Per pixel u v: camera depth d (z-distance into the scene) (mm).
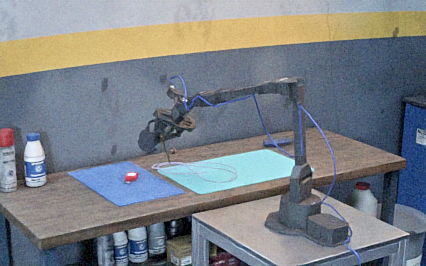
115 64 2799
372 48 3501
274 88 2305
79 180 2716
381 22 3478
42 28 2581
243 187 2697
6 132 2524
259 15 3086
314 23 3260
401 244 2432
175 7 2855
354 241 2369
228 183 2721
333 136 3316
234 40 3061
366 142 3686
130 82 2862
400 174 3845
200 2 2909
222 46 3039
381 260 3230
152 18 2817
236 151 3075
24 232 2362
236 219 2499
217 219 2495
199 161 2937
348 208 2619
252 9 3056
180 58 2949
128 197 2568
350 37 3403
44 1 2548
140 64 2859
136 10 2767
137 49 2828
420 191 3761
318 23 3272
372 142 3709
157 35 2855
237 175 2801
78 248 2981
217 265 2890
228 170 2838
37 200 2539
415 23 3604
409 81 3714
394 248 2422
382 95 3641
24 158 2626
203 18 2942
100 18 2696
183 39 2926
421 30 3643
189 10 2894
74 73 2716
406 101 3684
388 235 2420
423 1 3585
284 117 3346
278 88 2302
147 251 3003
